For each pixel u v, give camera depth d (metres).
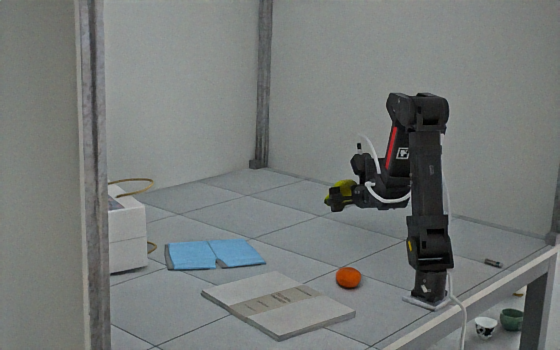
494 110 2.032
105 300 0.872
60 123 0.819
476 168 2.095
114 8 2.046
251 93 2.508
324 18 2.335
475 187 2.107
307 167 2.481
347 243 1.895
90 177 0.823
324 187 2.376
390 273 1.716
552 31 1.897
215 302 1.526
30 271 0.912
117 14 2.056
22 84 0.853
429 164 1.548
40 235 0.884
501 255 1.852
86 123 0.806
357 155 1.879
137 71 2.144
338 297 1.580
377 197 1.724
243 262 1.726
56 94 0.814
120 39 2.080
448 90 2.109
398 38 2.181
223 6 2.339
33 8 0.814
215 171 2.454
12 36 0.849
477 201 2.110
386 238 1.941
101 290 0.867
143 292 1.569
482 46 2.022
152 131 2.227
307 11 2.372
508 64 1.985
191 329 1.418
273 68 2.501
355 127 2.331
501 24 1.979
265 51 2.473
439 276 1.537
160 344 1.357
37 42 0.820
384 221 2.073
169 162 2.300
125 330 1.404
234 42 2.404
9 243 0.933
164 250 1.804
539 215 2.002
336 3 2.297
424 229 1.536
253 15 2.443
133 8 2.091
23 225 0.904
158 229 1.945
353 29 2.274
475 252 1.866
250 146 2.555
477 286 1.662
